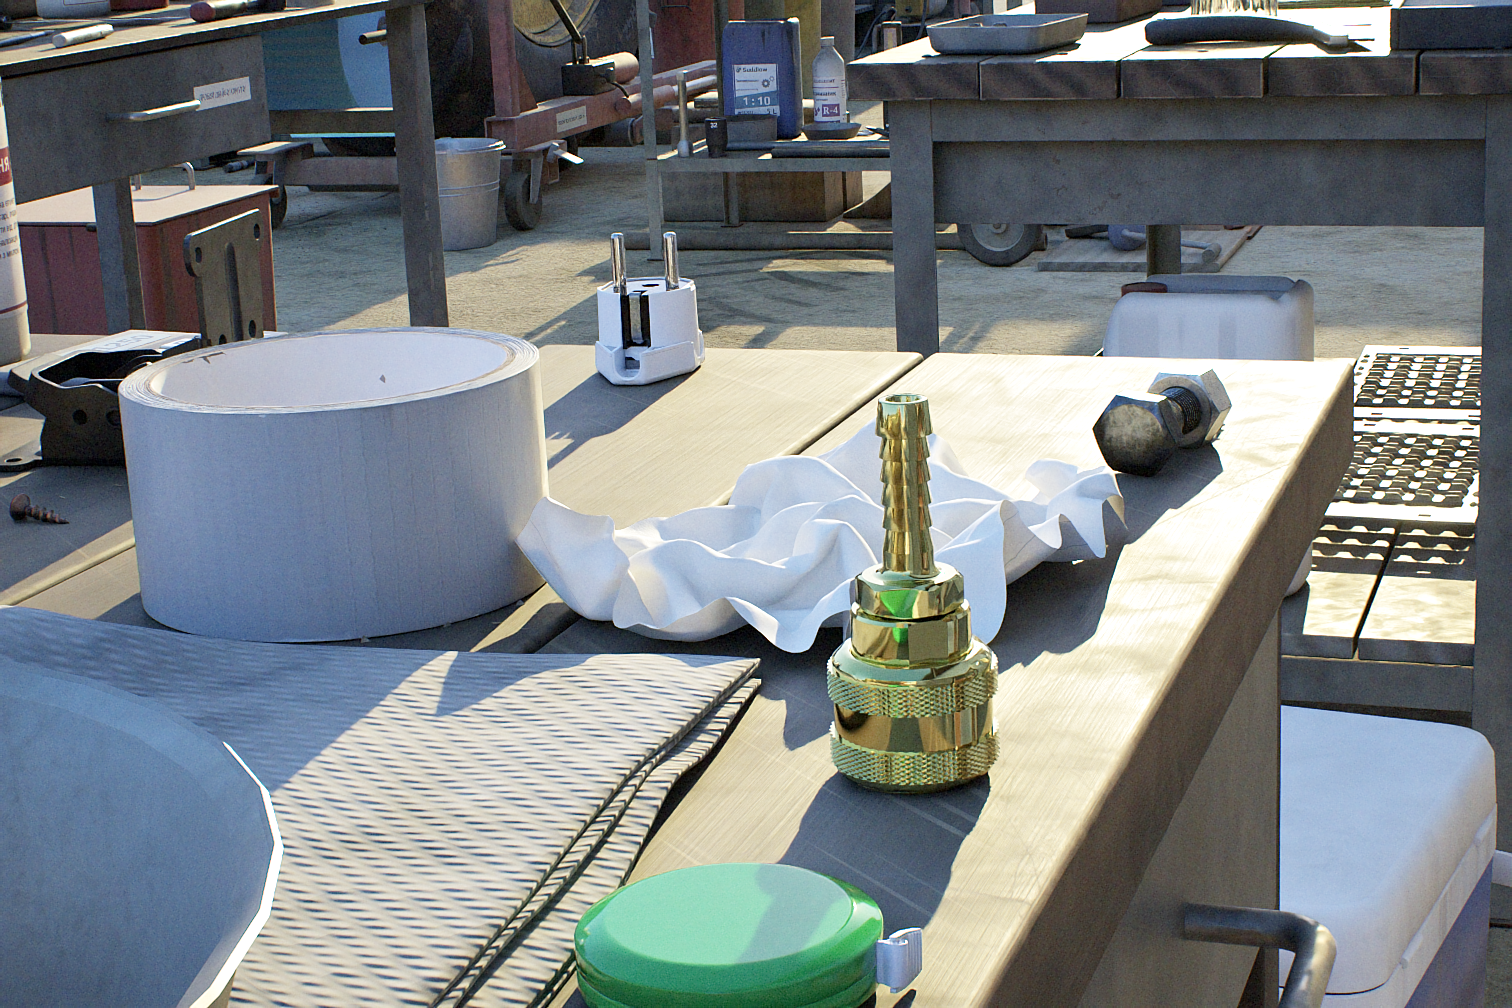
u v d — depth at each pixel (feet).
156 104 9.054
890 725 1.597
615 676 1.786
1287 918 2.149
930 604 1.593
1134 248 18.989
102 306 12.377
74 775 1.069
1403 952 5.168
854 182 22.234
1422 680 7.408
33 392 2.574
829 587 1.995
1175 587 2.018
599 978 1.307
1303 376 2.741
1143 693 1.778
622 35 25.307
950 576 1.610
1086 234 19.617
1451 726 5.977
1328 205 7.251
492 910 1.402
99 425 2.568
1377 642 7.444
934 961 1.376
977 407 2.671
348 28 11.302
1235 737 2.397
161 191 13.247
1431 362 10.494
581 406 2.768
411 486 1.972
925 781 1.601
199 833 0.974
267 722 1.751
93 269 12.334
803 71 31.368
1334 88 6.955
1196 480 2.337
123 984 1.021
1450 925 5.558
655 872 1.513
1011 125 7.390
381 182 22.851
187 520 1.989
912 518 1.598
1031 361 2.884
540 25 24.271
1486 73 6.824
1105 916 1.618
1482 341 7.102
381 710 1.765
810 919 1.335
